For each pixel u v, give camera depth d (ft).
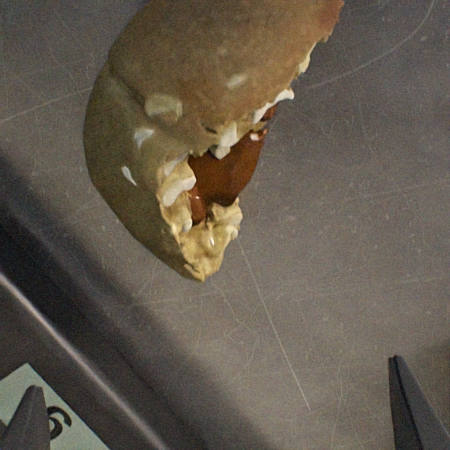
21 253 1.330
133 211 1.236
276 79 1.132
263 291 1.342
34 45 1.258
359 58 1.208
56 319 1.314
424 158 1.243
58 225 1.348
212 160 1.241
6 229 1.361
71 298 1.387
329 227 1.295
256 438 1.431
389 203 1.271
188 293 1.359
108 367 1.344
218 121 1.147
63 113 1.287
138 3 1.220
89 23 1.238
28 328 1.299
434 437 0.735
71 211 1.337
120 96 1.192
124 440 1.344
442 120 1.222
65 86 1.272
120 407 1.332
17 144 1.312
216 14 1.139
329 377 1.377
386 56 1.202
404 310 1.324
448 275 1.297
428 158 1.242
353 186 1.269
